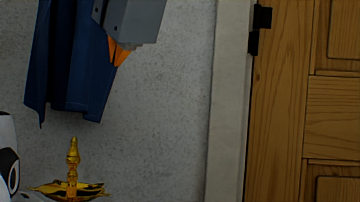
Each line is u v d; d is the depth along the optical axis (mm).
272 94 1493
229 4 1454
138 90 1477
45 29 1363
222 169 1487
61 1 1387
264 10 1472
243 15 1458
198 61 1478
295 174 1512
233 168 1488
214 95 1471
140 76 1475
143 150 1490
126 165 1491
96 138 1483
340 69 1510
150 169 1495
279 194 1515
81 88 1329
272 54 1485
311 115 1502
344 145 1512
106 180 1492
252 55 1467
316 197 1526
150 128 1486
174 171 1498
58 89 1405
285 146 1505
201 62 1479
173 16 1466
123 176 1493
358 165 1521
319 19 1497
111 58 1056
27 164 1480
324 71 1497
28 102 1439
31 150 1478
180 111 1486
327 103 1501
